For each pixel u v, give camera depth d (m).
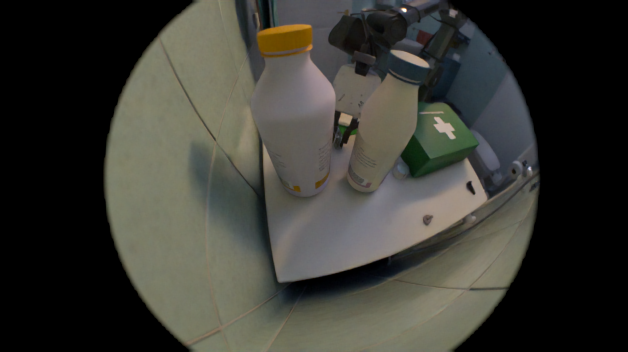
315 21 1.079
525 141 0.584
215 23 0.128
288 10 0.921
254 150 0.350
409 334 0.069
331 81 1.800
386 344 0.068
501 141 0.901
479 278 0.088
